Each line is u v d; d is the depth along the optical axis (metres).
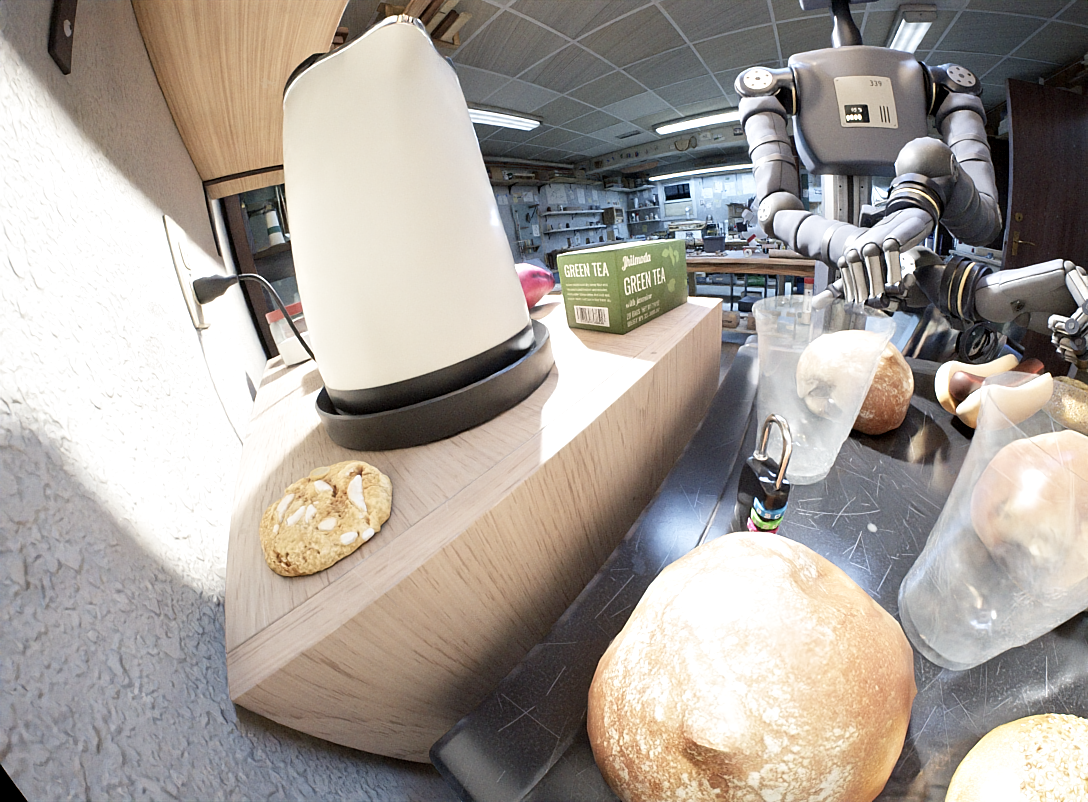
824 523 0.120
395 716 0.075
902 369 0.148
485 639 0.110
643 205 6.162
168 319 0.124
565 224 4.968
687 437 0.285
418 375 0.144
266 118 0.256
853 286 0.228
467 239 0.146
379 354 0.135
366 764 0.067
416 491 0.115
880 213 0.245
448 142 0.130
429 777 0.091
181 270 0.157
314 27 0.155
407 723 0.079
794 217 0.395
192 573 0.063
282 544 0.077
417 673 0.083
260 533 0.085
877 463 0.139
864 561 0.094
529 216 4.243
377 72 0.096
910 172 0.178
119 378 0.060
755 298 2.767
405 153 0.115
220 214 0.460
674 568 0.086
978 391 0.105
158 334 0.106
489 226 0.162
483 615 0.107
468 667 0.104
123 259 0.072
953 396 0.128
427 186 0.125
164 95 0.109
